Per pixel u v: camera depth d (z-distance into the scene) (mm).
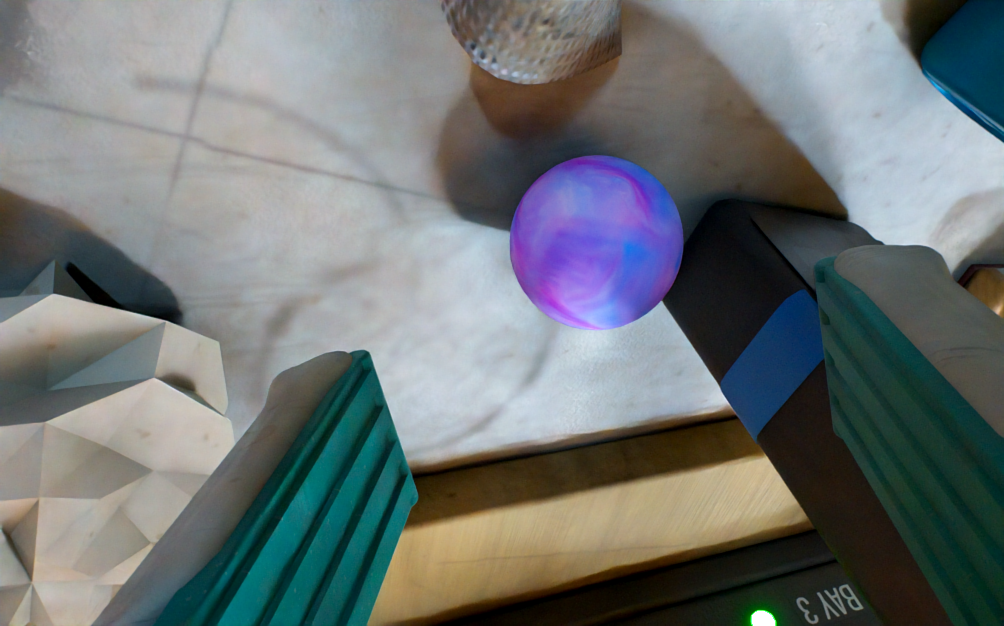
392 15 140
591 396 242
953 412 64
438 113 157
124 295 162
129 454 142
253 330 180
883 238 236
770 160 197
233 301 172
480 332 206
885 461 83
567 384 234
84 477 132
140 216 151
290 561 80
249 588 71
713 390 264
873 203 223
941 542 70
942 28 183
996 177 234
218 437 150
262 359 187
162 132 141
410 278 185
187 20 130
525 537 251
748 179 200
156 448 144
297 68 141
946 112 207
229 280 168
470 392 221
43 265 151
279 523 78
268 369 190
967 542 64
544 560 267
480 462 247
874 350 79
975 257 261
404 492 111
